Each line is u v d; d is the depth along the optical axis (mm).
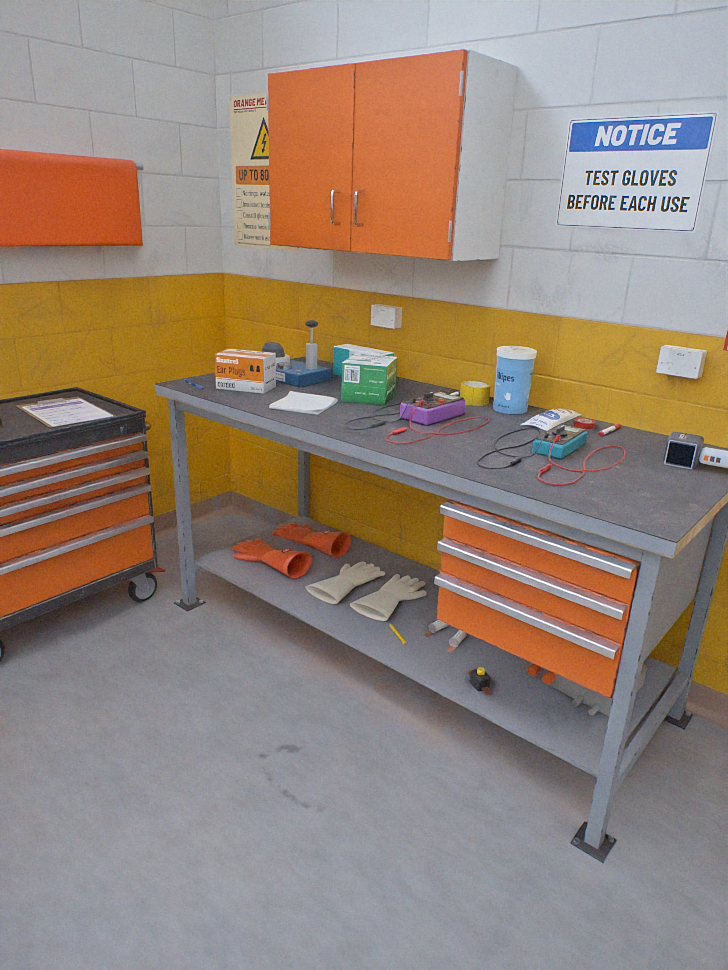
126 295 2894
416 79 2020
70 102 2525
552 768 2027
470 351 2490
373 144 2173
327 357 2950
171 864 1689
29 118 2435
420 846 1762
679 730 2198
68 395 2681
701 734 2185
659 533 1429
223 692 2289
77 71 2516
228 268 3204
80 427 2312
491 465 1778
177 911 1578
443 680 2083
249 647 2526
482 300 2406
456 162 2013
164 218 2934
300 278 2930
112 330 2888
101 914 1565
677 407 2081
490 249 2272
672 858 1757
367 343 2788
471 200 2117
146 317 2993
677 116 1879
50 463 2241
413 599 2511
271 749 2057
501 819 1850
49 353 2710
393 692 2320
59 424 2318
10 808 1826
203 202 3058
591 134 2032
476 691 2041
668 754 2098
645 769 2037
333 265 2795
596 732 1897
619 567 1489
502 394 2229
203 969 1461
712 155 1852
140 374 3044
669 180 1932
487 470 1742
